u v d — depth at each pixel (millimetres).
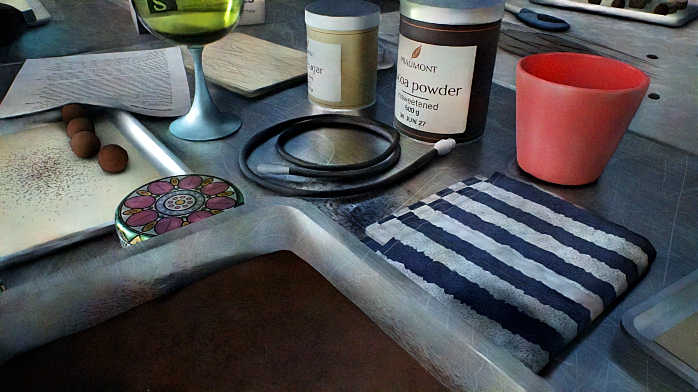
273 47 826
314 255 336
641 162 536
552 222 417
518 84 482
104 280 292
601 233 401
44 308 277
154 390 262
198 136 568
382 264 293
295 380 268
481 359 240
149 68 759
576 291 348
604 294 349
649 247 389
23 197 461
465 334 250
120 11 1048
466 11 492
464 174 512
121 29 936
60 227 424
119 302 302
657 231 435
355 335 294
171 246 309
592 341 334
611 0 1160
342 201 469
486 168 522
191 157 535
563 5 1103
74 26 950
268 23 985
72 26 950
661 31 963
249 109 640
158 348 285
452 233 403
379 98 675
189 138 565
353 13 590
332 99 634
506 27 975
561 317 326
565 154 470
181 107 642
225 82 696
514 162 533
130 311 306
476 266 370
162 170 506
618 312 356
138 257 299
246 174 498
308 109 642
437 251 383
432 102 542
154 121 608
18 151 534
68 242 396
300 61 770
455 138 560
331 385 266
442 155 541
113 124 593
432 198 459
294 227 346
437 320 258
